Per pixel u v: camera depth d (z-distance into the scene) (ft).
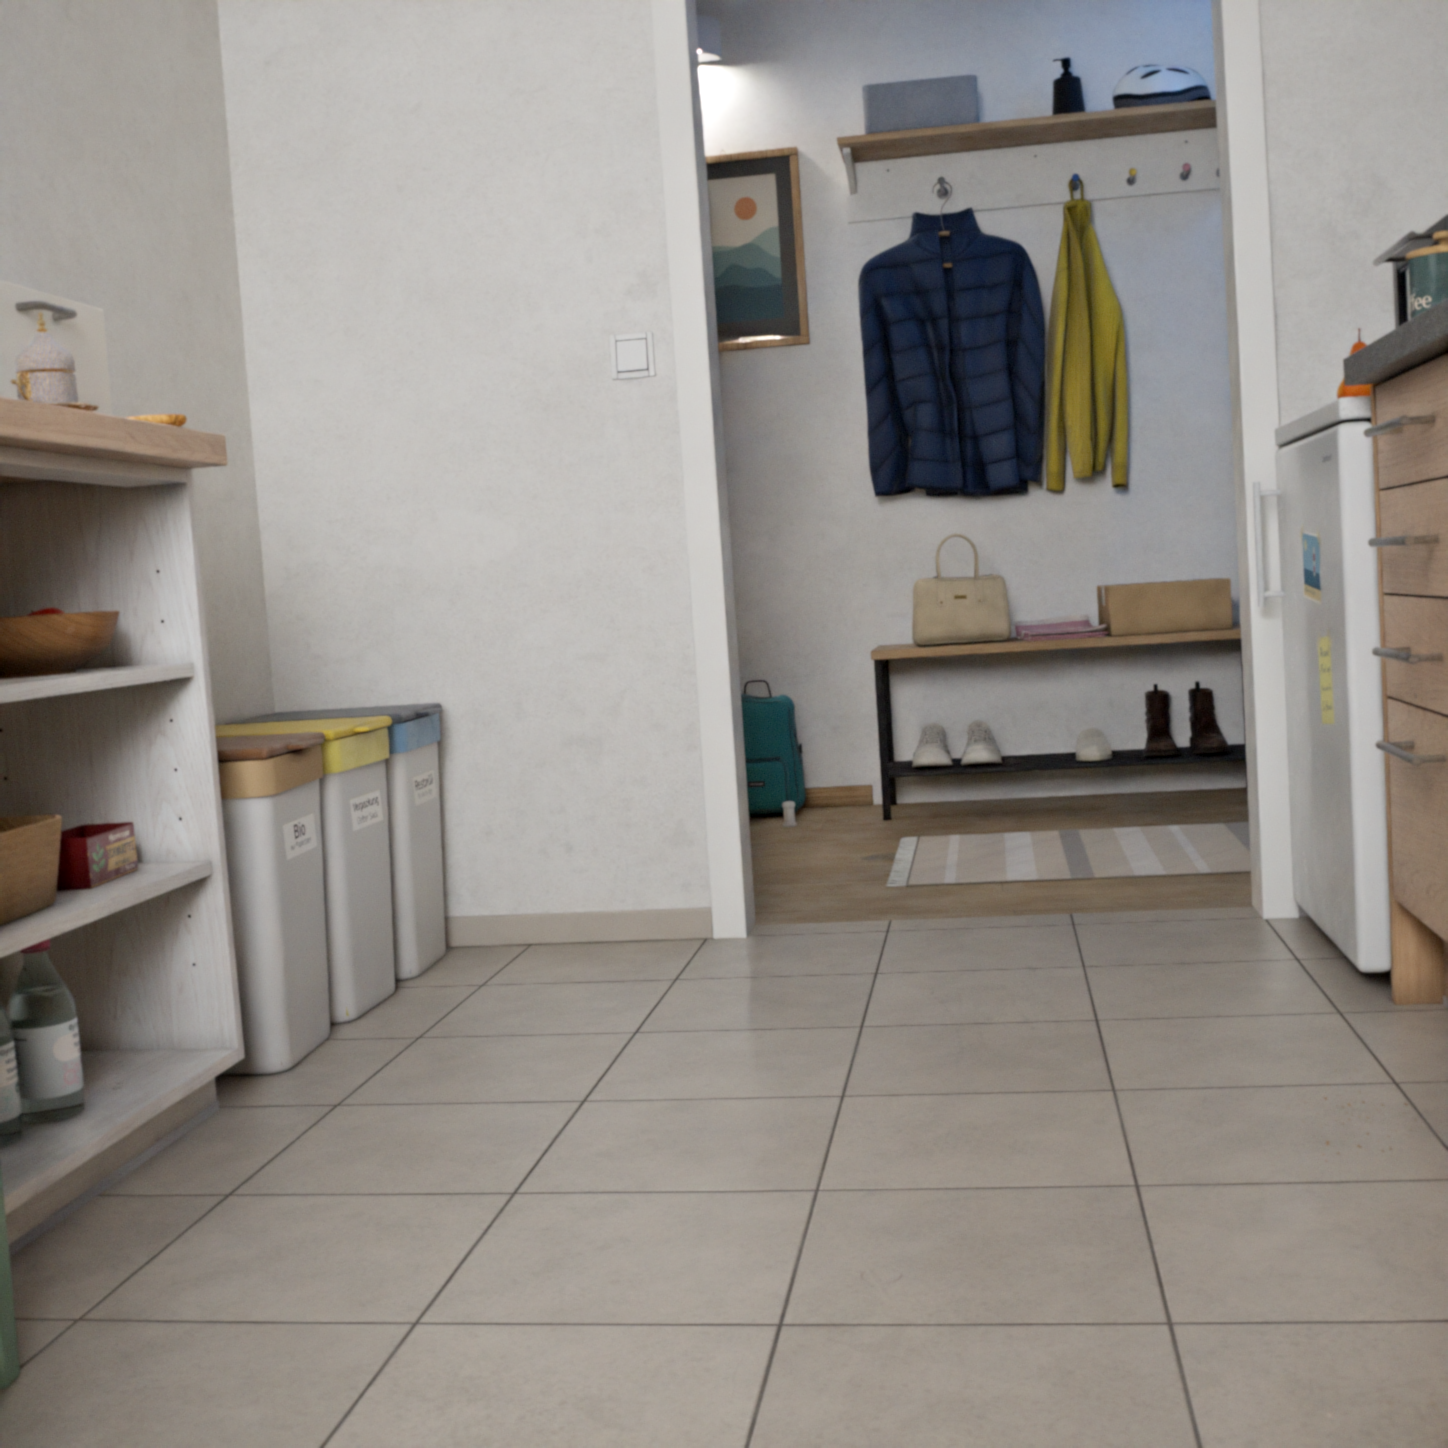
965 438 15.301
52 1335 5.164
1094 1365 4.544
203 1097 7.342
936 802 15.919
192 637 7.233
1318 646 8.586
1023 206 15.355
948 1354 4.670
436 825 10.305
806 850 13.603
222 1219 6.091
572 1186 6.211
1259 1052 7.294
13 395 6.448
